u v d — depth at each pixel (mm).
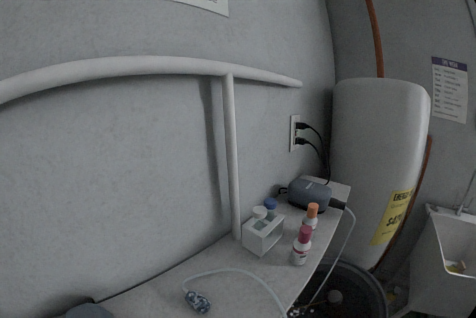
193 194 264
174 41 188
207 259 271
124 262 185
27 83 58
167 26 174
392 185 411
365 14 552
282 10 353
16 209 71
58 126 111
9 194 64
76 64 90
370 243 496
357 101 466
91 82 130
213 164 284
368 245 504
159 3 153
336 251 623
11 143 67
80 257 135
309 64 522
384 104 377
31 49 61
